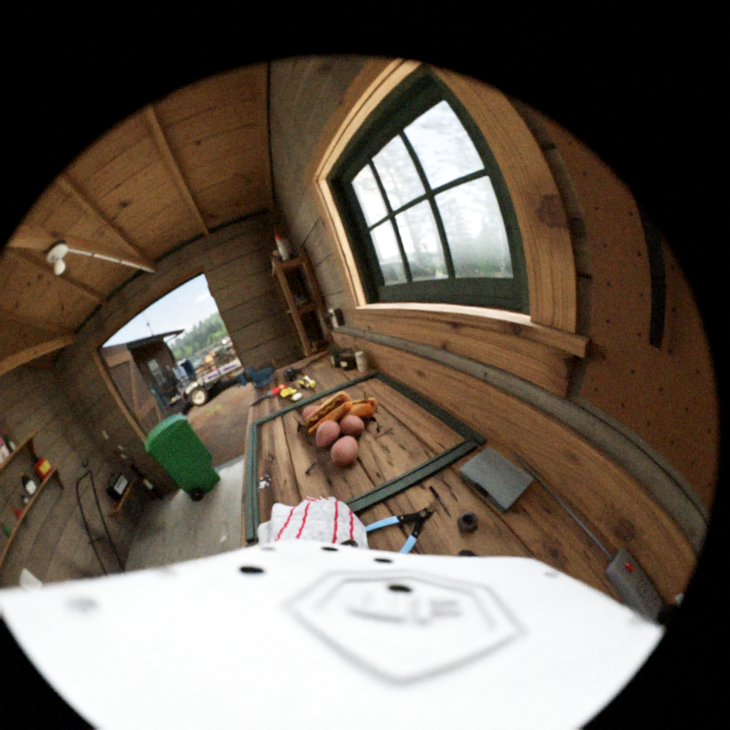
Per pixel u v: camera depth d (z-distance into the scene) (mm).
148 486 1979
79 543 872
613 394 128
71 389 1142
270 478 538
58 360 911
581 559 154
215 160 445
